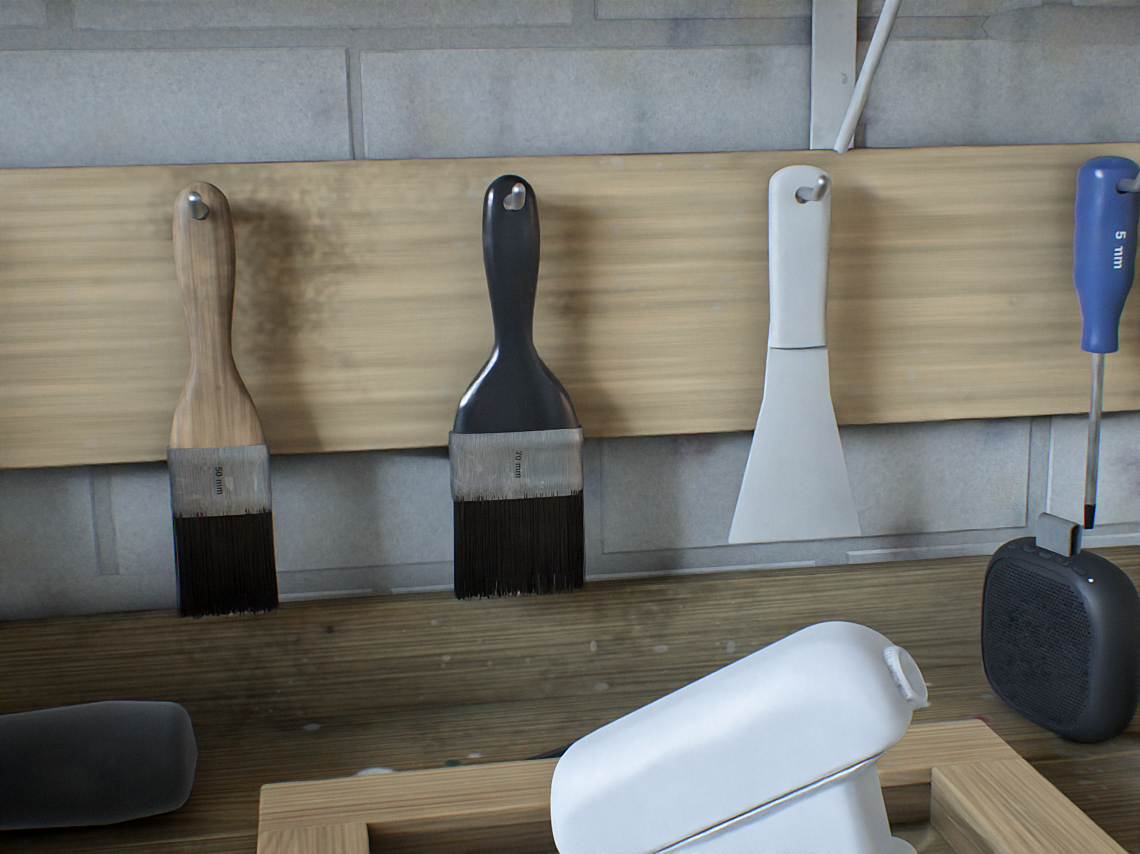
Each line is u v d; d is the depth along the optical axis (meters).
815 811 0.318
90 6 0.741
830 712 0.309
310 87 0.766
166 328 0.758
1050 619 0.756
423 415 0.788
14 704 0.787
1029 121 0.830
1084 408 0.848
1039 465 0.875
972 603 0.863
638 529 0.843
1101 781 0.721
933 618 0.861
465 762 0.753
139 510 0.797
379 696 0.818
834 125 0.807
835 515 0.812
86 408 0.760
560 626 0.826
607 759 0.332
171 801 0.674
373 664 0.813
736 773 0.319
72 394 0.758
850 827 0.316
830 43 0.797
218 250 0.726
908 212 0.807
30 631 0.780
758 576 0.844
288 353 0.770
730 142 0.806
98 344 0.754
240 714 0.807
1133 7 0.825
